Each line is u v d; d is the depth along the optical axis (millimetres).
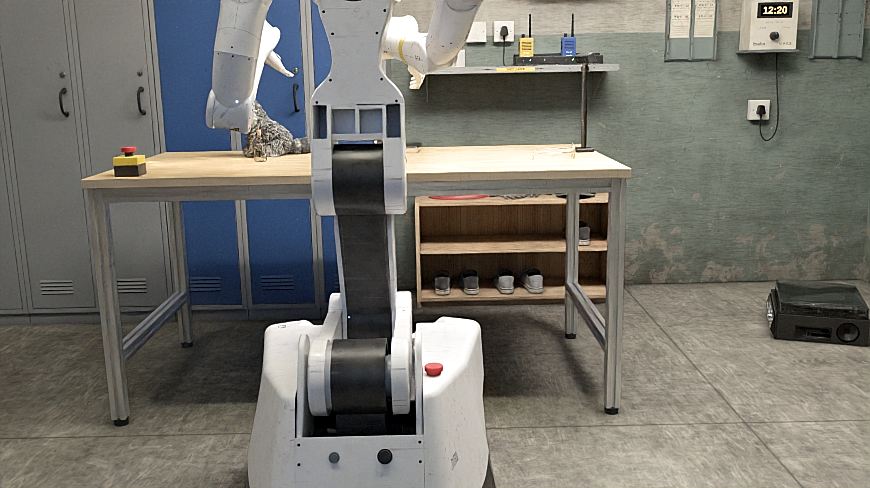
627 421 2377
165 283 3367
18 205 3294
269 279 3367
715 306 3481
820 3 3573
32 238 3323
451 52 1927
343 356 1636
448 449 1659
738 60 3648
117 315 2364
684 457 2153
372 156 1737
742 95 3680
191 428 2385
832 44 3614
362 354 1639
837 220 3802
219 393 2641
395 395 1623
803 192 3774
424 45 1984
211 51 3178
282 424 1640
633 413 2431
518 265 3810
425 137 3705
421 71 2027
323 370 1621
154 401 2587
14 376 2824
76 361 2961
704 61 3648
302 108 3226
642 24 3612
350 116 1789
